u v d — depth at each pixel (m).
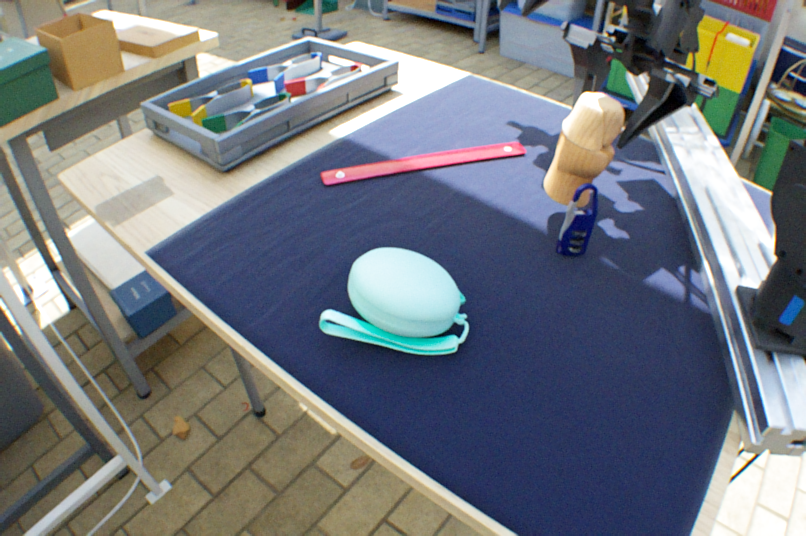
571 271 0.465
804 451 0.314
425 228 0.501
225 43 3.017
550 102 0.742
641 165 0.621
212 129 0.599
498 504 0.303
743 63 1.764
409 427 0.342
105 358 1.196
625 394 0.367
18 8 1.875
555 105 0.735
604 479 0.316
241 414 1.117
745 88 2.212
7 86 0.554
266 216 0.505
